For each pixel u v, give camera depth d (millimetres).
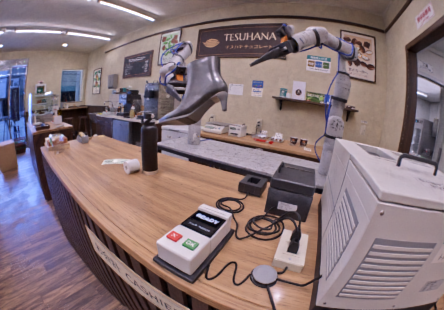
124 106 3026
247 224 480
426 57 1103
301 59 1942
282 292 273
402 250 136
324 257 298
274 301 253
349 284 178
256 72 2222
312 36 582
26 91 2559
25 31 1230
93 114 3180
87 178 618
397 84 1240
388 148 1431
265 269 320
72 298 607
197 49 2494
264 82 2206
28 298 339
